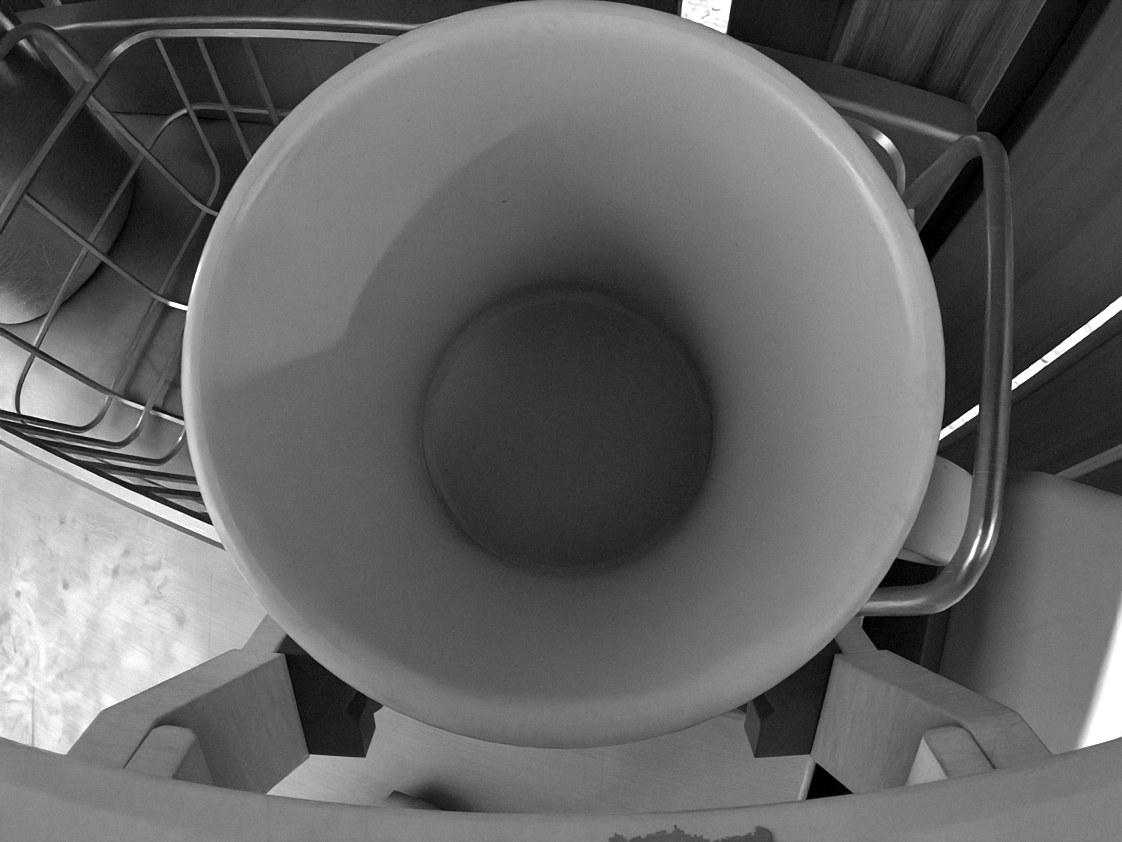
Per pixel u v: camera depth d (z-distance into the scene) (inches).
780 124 3.04
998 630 8.21
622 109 3.50
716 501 4.88
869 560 2.66
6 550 7.79
